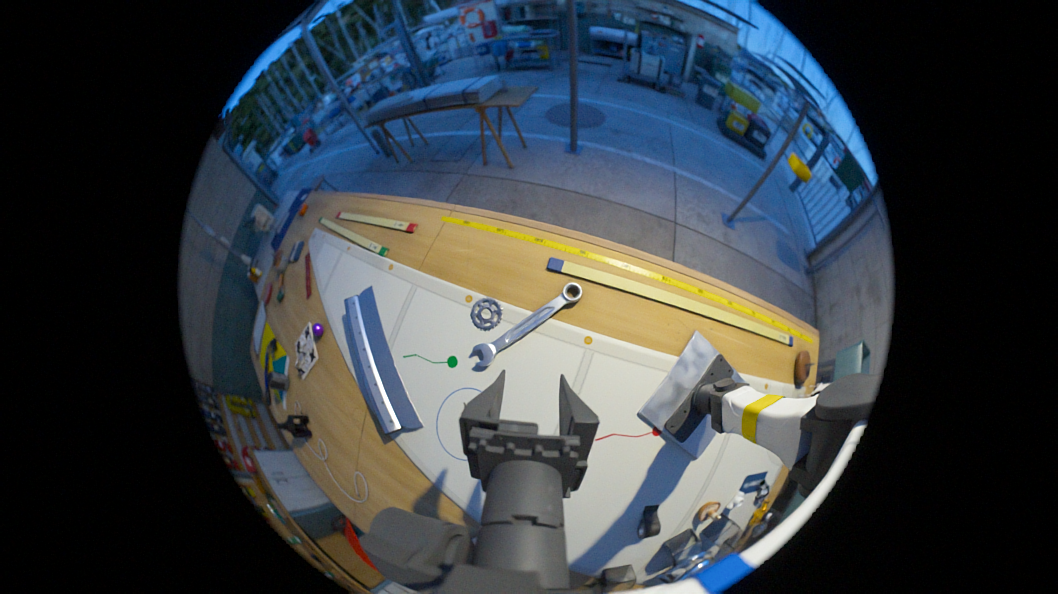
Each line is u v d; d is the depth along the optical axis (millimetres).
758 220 1354
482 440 134
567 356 428
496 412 187
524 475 118
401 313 492
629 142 1749
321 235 657
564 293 454
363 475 336
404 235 576
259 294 647
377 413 364
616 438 358
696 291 441
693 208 1439
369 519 267
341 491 298
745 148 1745
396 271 535
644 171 1599
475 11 2311
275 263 661
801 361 289
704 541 168
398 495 321
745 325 389
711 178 1546
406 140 2198
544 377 417
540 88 2343
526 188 1616
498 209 1569
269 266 705
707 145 1732
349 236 609
